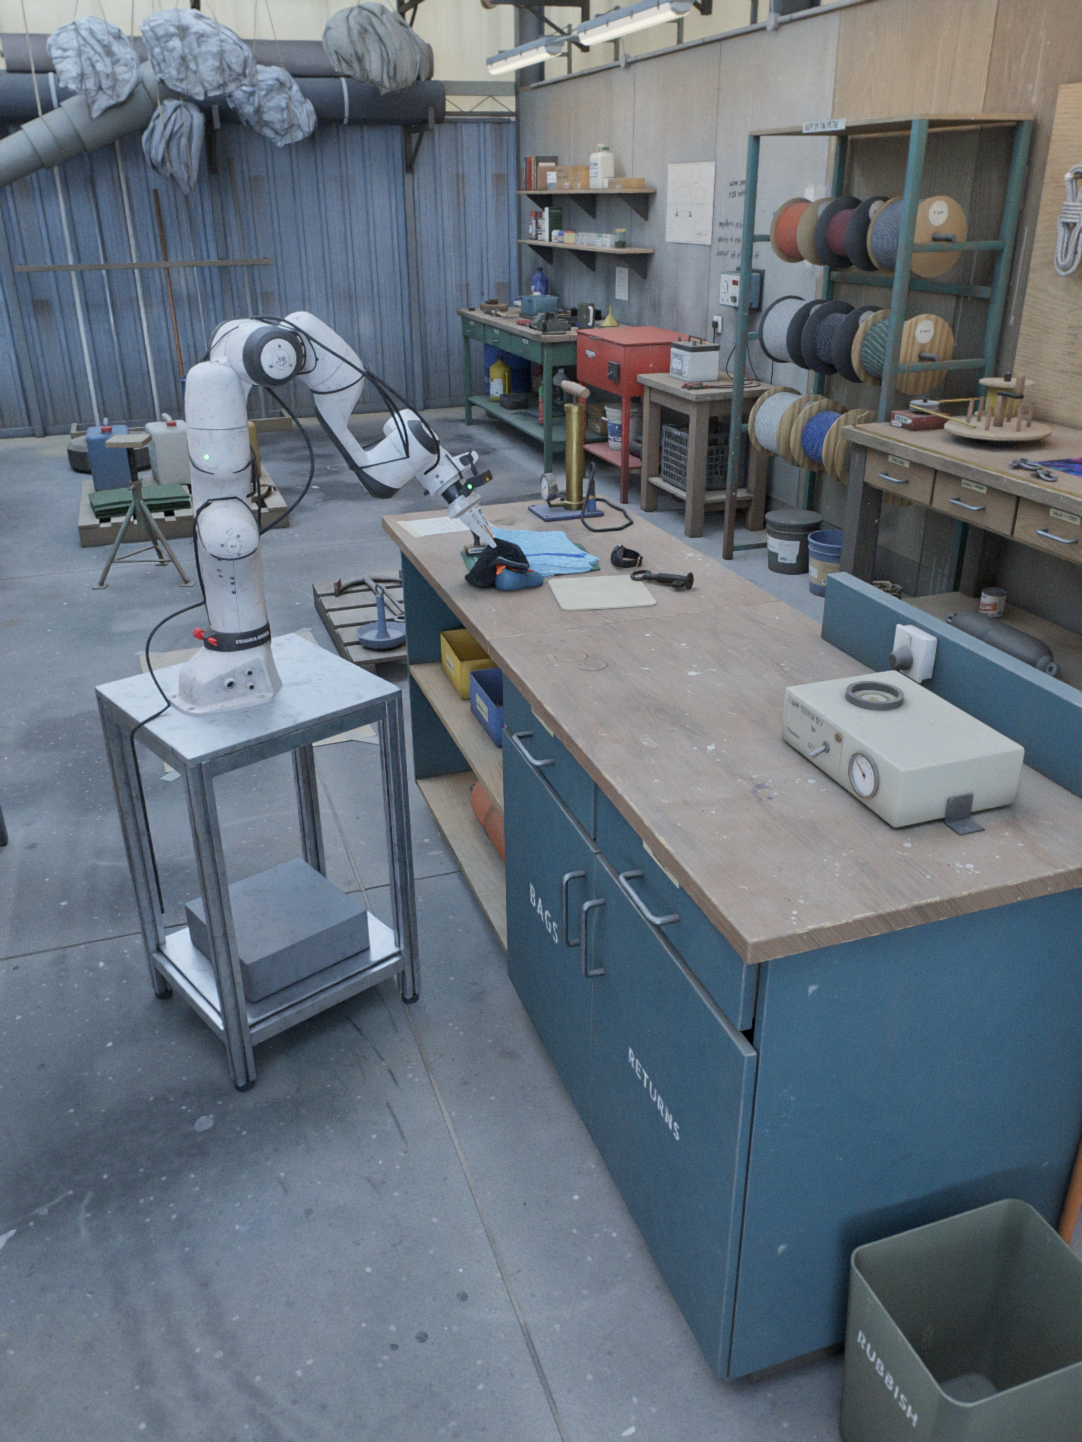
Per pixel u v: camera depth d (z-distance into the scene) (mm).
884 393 4262
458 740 2770
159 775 3634
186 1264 1967
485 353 9164
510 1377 1772
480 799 3029
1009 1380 1703
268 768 3668
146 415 9128
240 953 2362
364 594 4905
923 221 4138
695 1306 1710
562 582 2496
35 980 2688
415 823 3335
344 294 9249
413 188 9073
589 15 7554
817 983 1396
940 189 4530
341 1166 2161
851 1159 1559
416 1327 1852
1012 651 3713
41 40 7347
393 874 2456
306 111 7534
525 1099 2314
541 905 2195
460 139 9036
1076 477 3350
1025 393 4228
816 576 5111
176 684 2312
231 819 3371
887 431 4018
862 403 5226
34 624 4941
